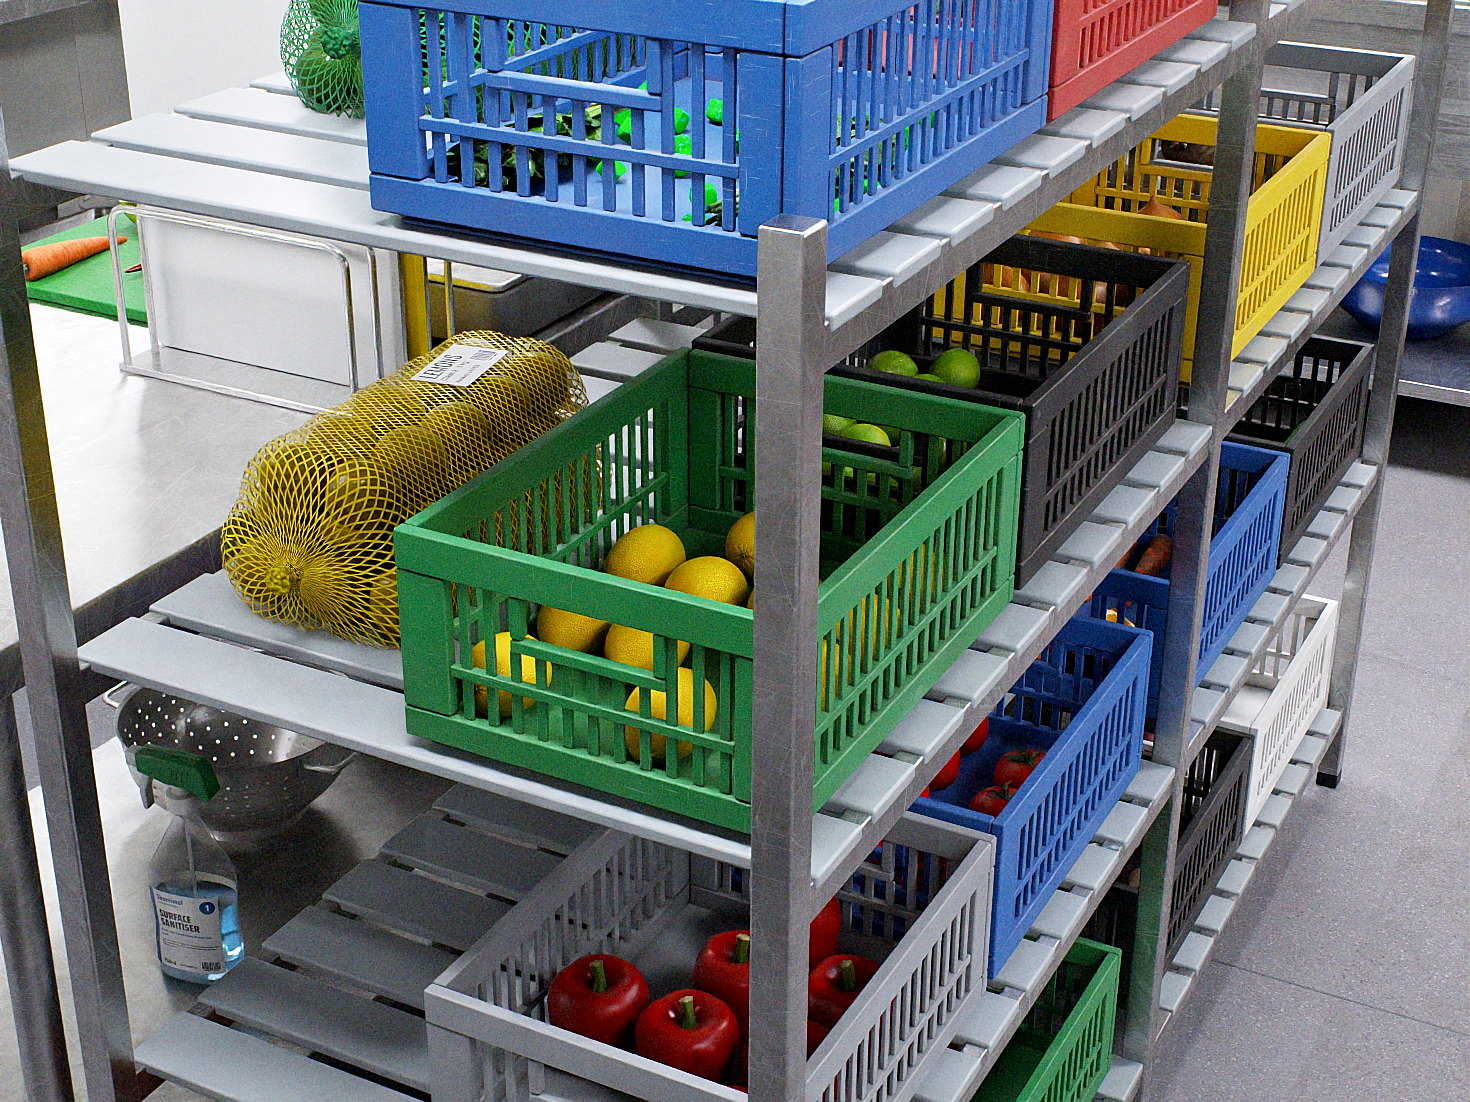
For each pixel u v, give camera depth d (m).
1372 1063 2.648
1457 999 2.762
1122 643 2.176
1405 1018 2.727
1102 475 1.902
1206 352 2.070
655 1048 1.710
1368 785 3.217
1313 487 2.755
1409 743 3.326
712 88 1.653
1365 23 3.895
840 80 1.624
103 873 1.721
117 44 5.006
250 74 2.054
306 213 1.407
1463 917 2.921
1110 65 1.675
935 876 1.873
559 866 1.789
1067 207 2.153
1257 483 2.492
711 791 1.436
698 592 1.640
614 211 1.302
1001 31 1.468
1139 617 2.295
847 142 1.285
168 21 2.076
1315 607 3.074
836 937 1.882
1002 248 2.073
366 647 1.682
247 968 1.943
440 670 1.506
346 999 1.904
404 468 1.679
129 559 1.816
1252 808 2.823
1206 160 2.692
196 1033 1.861
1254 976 2.801
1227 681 2.425
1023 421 1.668
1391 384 2.935
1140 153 2.507
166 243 2.186
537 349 1.842
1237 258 2.032
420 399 1.808
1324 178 2.421
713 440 1.803
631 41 1.752
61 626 1.619
